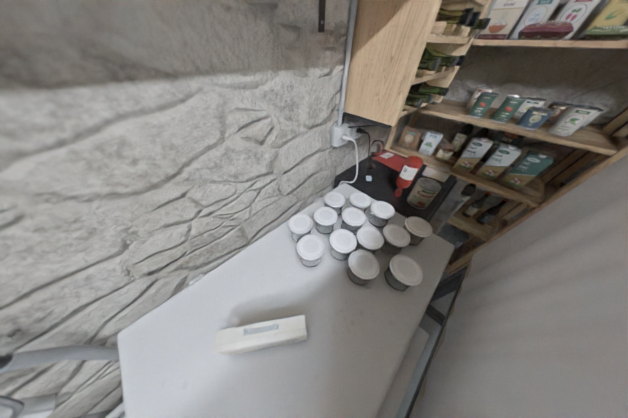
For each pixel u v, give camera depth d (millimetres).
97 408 671
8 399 366
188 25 316
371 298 507
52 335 429
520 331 317
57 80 255
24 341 395
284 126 583
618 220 295
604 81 769
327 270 566
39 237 326
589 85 798
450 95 1159
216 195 542
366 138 1054
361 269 491
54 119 271
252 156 558
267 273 556
